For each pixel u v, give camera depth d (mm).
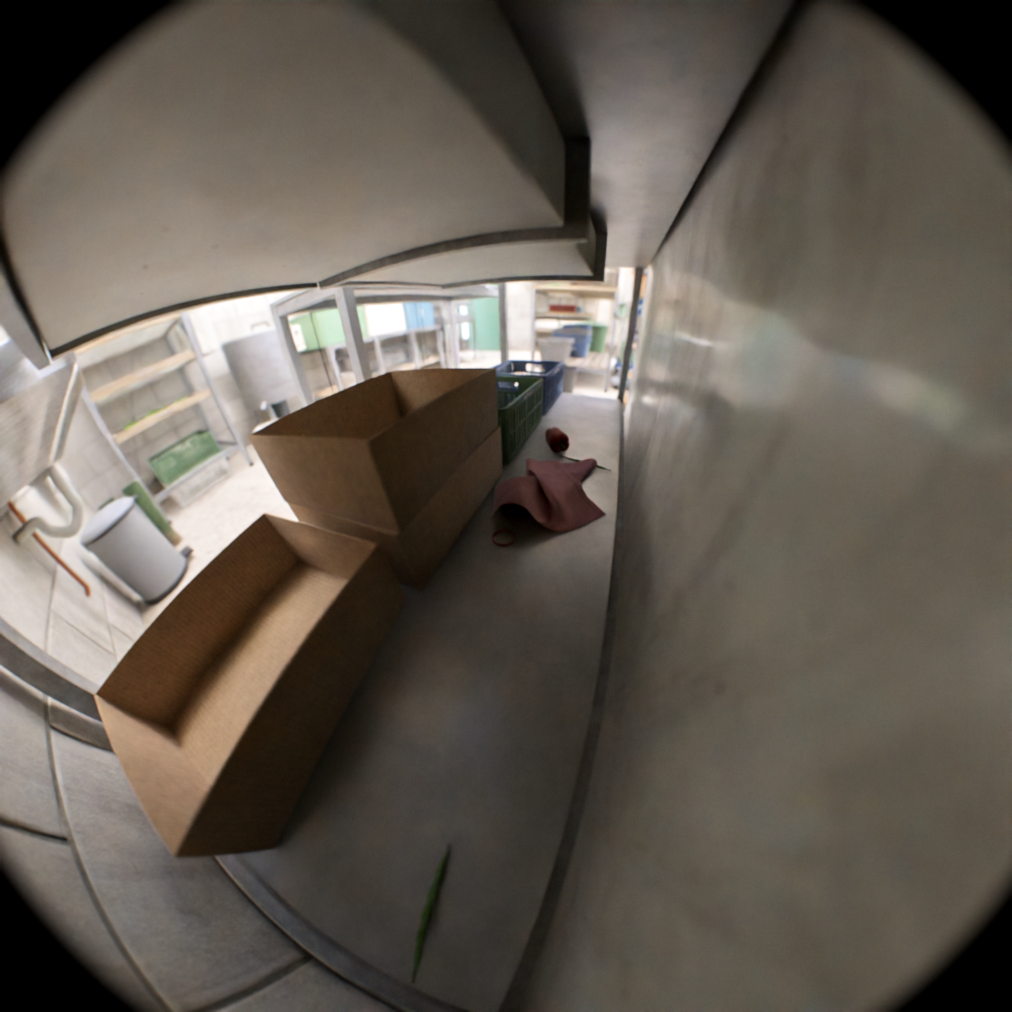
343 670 287
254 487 1181
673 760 145
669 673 208
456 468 473
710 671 147
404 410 679
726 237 173
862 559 60
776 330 120
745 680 110
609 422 1031
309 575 456
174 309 187
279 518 386
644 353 830
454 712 299
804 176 55
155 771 113
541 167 148
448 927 117
